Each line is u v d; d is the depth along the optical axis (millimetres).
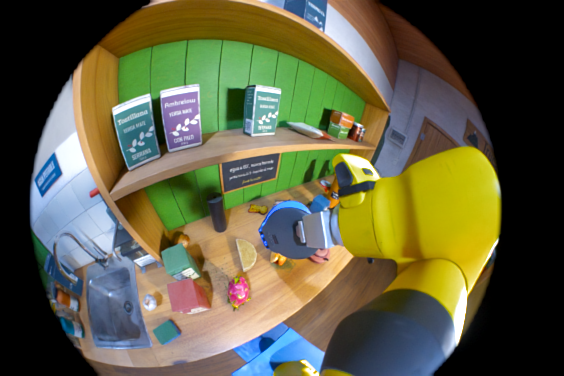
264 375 254
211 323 332
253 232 632
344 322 55
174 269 326
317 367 271
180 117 229
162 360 161
